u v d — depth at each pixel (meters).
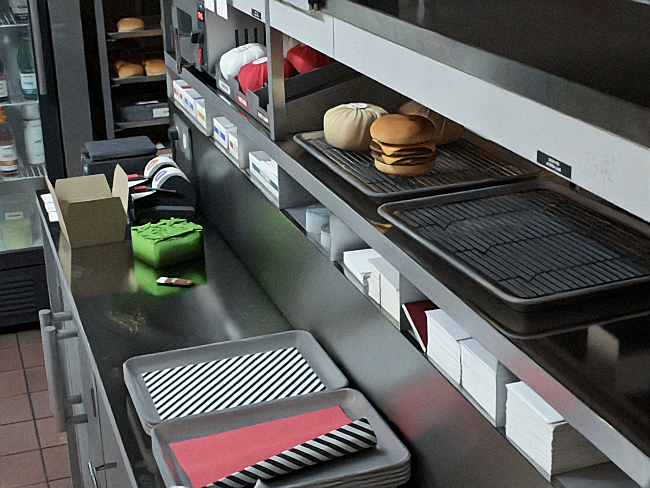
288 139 2.088
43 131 4.087
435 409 1.487
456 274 1.438
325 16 1.712
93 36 4.680
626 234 1.544
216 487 1.511
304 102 2.118
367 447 1.621
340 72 2.285
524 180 1.767
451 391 1.426
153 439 1.633
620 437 1.053
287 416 1.726
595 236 1.502
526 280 1.365
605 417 1.083
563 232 1.526
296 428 1.691
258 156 2.332
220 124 2.531
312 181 1.871
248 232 2.350
